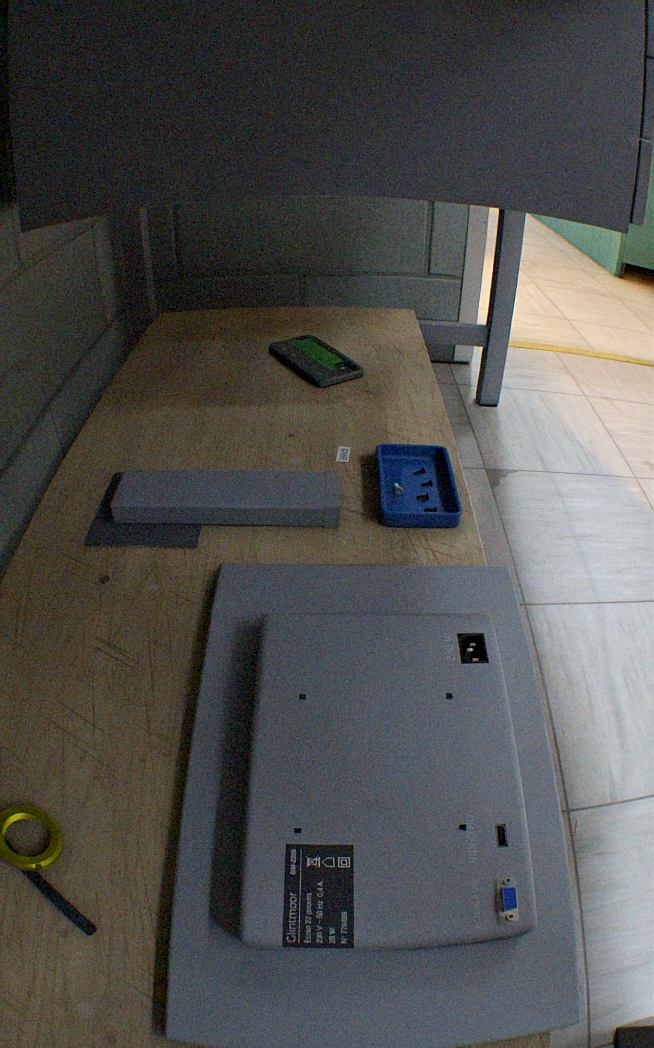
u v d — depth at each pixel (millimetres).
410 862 308
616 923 438
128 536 568
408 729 376
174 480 592
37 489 719
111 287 910
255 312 998
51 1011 242
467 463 982
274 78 383
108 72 358
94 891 319
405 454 661
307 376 793
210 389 786
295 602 494
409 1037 241
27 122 382
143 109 396
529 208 474
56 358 738
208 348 886
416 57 363
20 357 631
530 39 332
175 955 280
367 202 995
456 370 1235
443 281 1117
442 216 1010
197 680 455
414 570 522
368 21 335
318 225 1034
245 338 911
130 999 262
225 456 670
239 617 482
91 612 501
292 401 759
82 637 481
